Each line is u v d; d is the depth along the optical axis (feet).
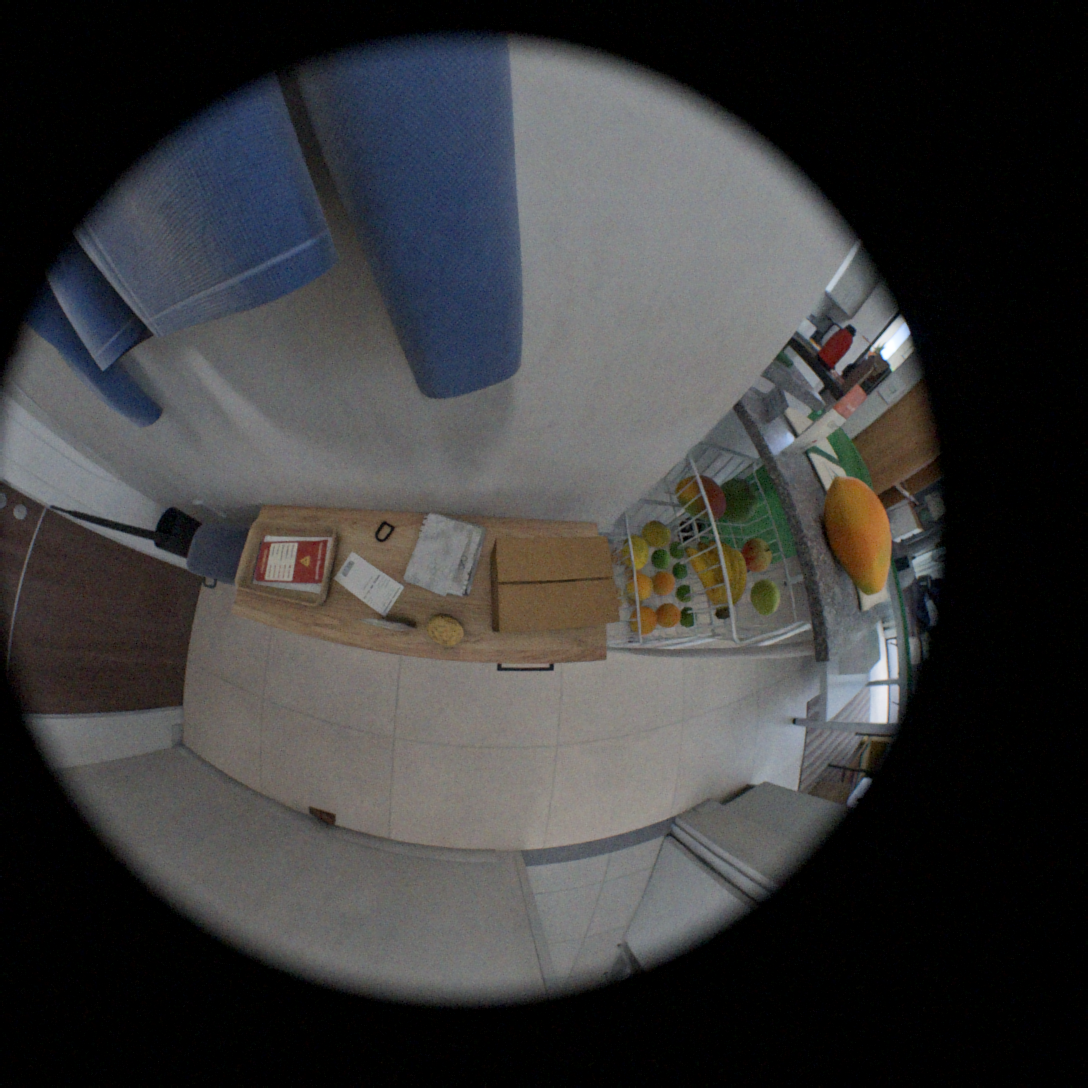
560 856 1.556
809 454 0.566
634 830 1.590
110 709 0.983
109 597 1.414
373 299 0.578
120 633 1.483
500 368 0.621
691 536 2.978
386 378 0.859
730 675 2.378
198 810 0.993
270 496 1.846
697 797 1.625
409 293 0.393
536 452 1.205
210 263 0.178
